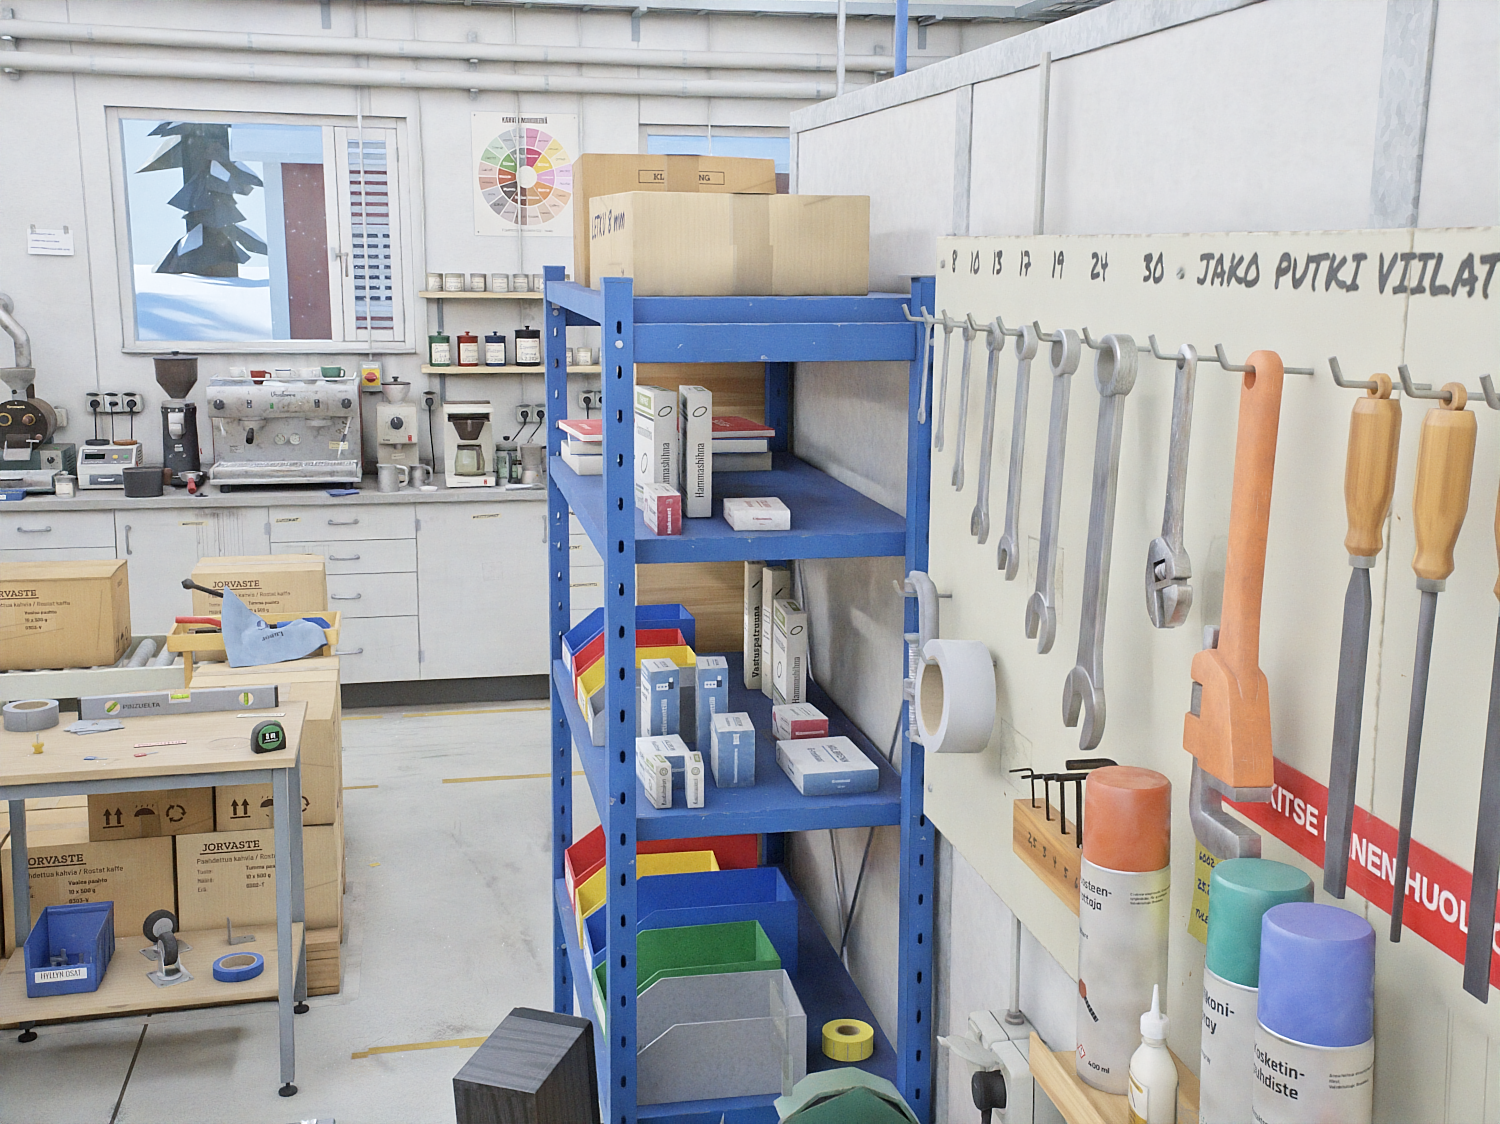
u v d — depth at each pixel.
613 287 1.922
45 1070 4.176
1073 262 1.529
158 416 7.463
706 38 7.636
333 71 7.270
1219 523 1.267
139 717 4.208
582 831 5.766
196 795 4.477
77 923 4.213
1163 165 1.458
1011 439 1.697
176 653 5.719
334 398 7.068
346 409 7.084
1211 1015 1.111
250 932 4.339
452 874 5.382
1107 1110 1.286
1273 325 1.183
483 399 7.713
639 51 7.495
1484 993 0.909
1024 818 1.607
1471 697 0.980
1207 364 1.280
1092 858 1.294
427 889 5.261
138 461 7.215
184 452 7.266
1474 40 1.046
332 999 4.518
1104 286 1.463
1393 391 1.045
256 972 4.083
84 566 5.561
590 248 2.282
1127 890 1.280
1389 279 1.047
